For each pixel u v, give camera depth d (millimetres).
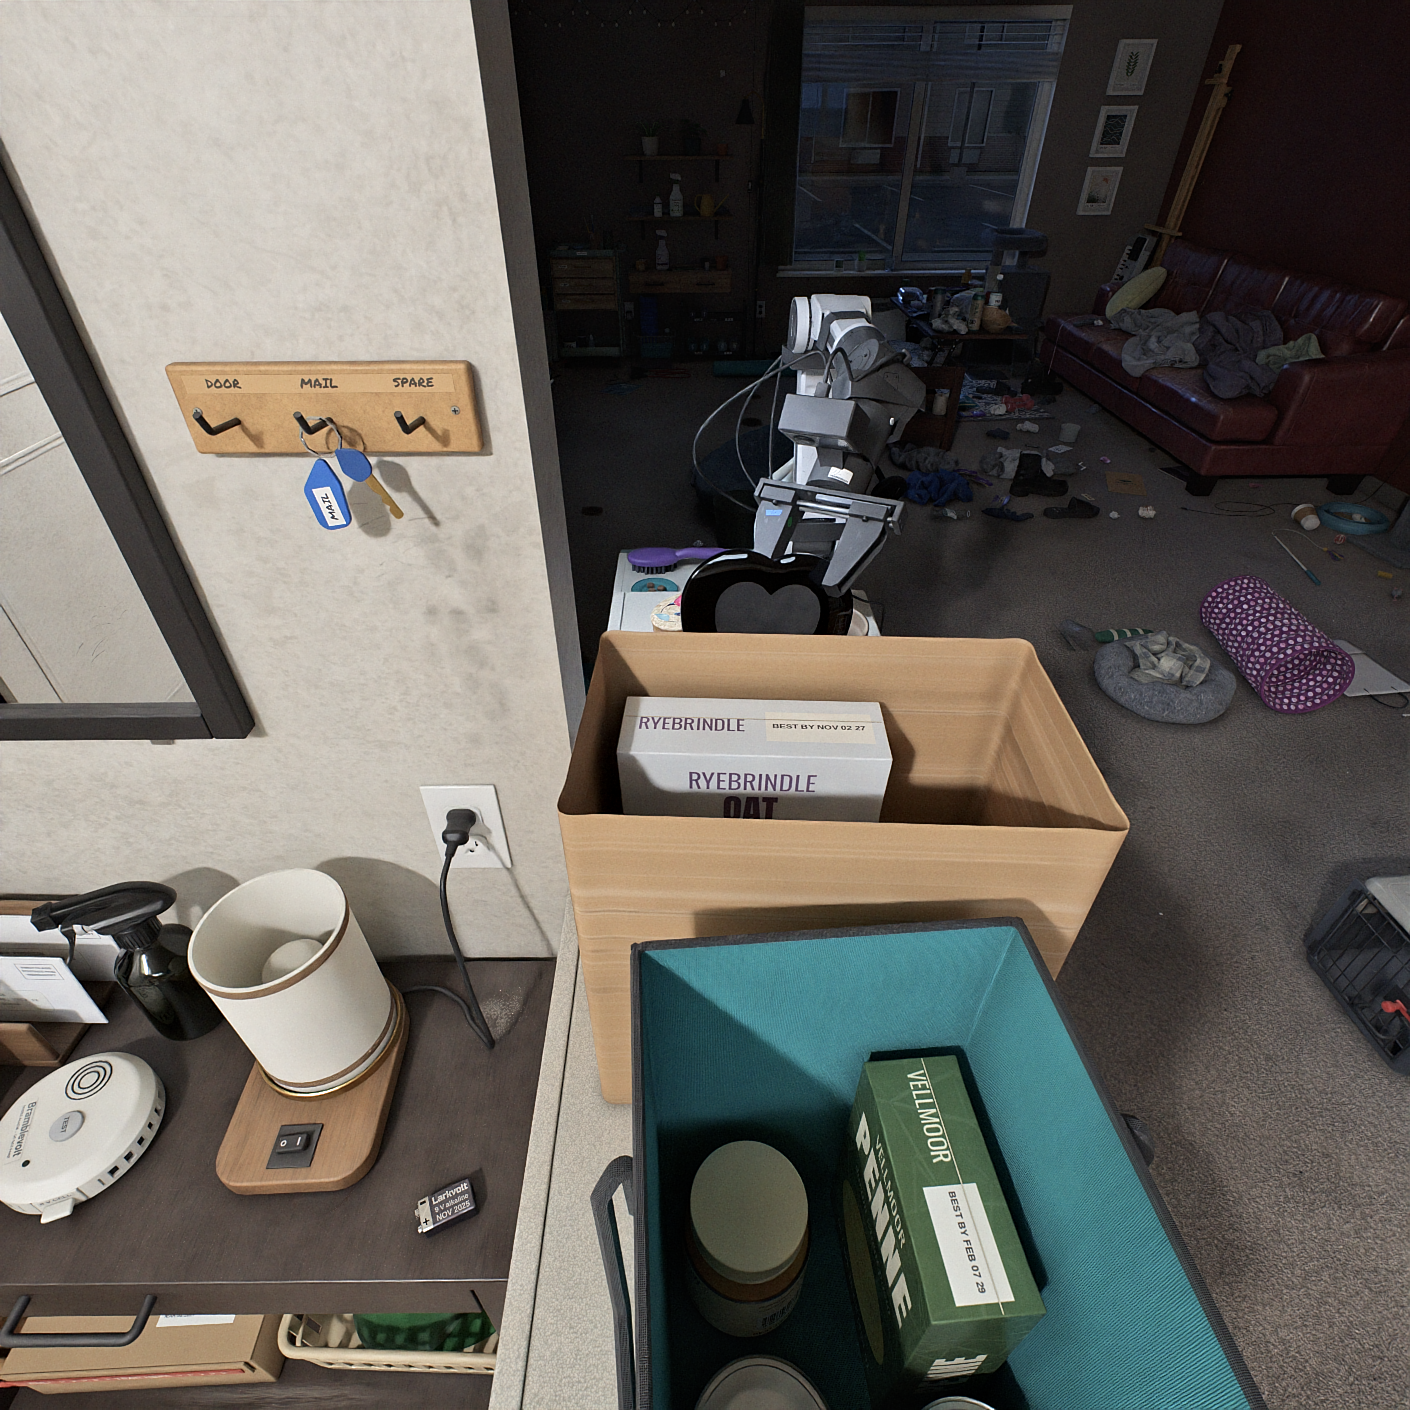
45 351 467
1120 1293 319
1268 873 1975
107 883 802
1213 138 5038
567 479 4115
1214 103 4900
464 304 473
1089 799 454
